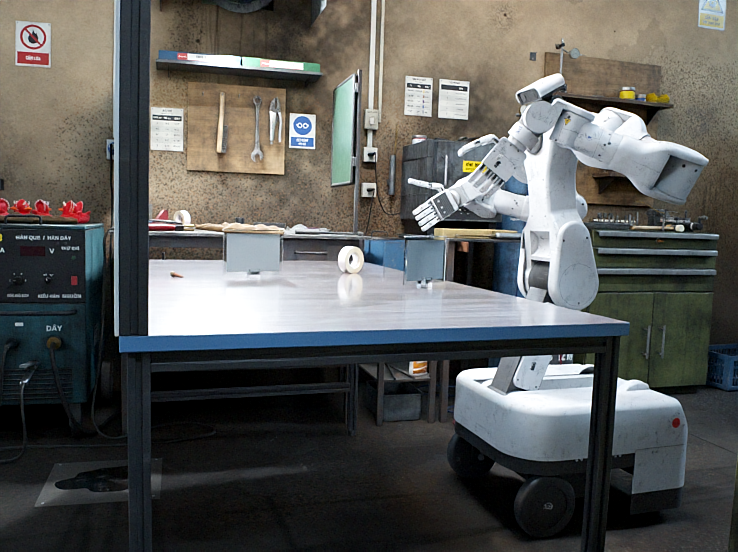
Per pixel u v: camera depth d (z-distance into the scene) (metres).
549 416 1.809
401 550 1.771
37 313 2.373
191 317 1.117
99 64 3.074
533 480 1.835
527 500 1.821
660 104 3.735
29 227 2.389
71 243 2.434
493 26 3.582
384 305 1.351
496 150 1.656
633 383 2.038
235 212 3.310
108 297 3.186
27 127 3.017
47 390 2.461
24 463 2.272
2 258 2.375
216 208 3.283
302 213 3.401
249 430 2.724
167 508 1.974
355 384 2.683
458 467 2.257
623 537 1.874
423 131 3.533
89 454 2.385
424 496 2.126
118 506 1.972
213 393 2.501
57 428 2.653
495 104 3.629
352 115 2.927
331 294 1.512
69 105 3.056
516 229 3.440
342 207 3.454
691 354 3.472
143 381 0.955
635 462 1.905
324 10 3.330
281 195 3.363
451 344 1.111
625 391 2.020
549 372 2.252
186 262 2.331
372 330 1.052
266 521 1.915
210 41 3.198
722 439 2.772
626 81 3.805
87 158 3.100
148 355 0.954
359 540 1.820
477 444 2.028
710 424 2.984
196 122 3.206
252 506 2.011
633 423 1.890
